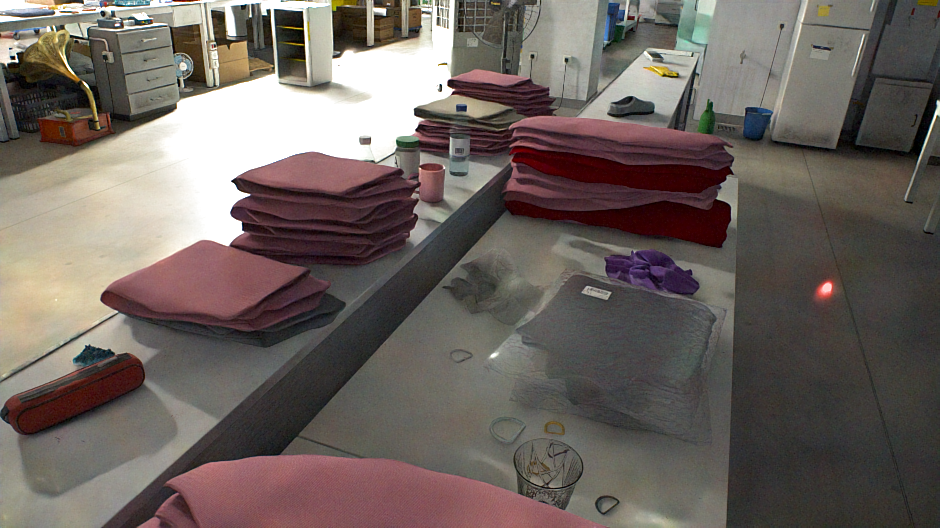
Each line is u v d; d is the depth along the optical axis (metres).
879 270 3.697
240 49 7.428
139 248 3.520
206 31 6.849
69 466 0.903
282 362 1.148
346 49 9.817
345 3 14.018
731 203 2.266
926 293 3.465
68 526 0.812
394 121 6.146
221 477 0.754
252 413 1.089
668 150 1.904
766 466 2.237
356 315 1.382
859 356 2.883
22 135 5.268
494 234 1.933
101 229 3.715
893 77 5.801
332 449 1.101
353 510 0.708
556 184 1.998
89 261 3.359
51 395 0.959
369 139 1.795
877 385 2.691
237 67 7.453
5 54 8.429
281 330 1.231
